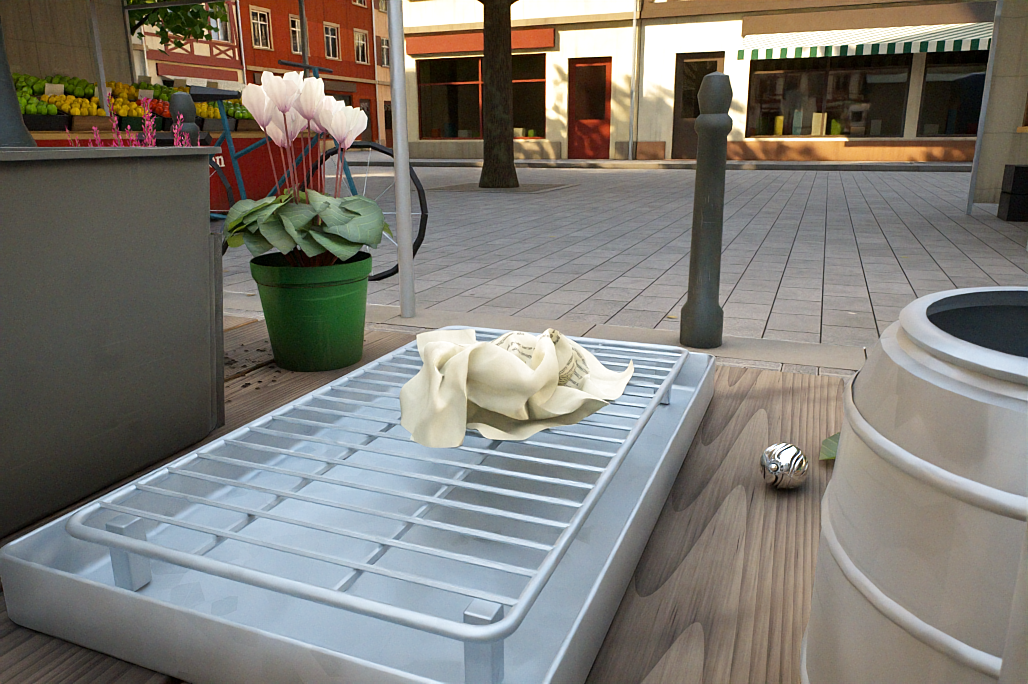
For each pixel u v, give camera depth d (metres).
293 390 0.635
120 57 8.517
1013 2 6.420
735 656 0.308
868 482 0.187
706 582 0.359
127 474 0.470
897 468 0.175
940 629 0.165
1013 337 0.255
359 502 0.433
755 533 0.402
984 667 0.157
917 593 0.170
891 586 0.177
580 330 2.903
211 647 0.282
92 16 5.494
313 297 0.658
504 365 0.409
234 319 0.884
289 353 0.680
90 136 5.479
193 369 0.507
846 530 0.197
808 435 0.532
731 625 0.327
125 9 8.463
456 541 0.391
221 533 0.321
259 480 0.462
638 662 0.305
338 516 0.418
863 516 0.188
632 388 0.624
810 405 0.591
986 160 6.766
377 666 0.252
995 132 6.690
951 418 0.167
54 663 0.307
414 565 0.369
